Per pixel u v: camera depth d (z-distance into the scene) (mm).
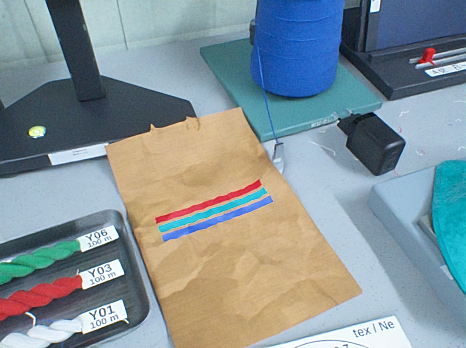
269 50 451
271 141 463
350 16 634
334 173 429
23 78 545
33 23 549
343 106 484
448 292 310
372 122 415
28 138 415
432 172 382
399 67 534
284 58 445
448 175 372
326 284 338
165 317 316
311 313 320
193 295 329
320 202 401
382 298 332
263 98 493
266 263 351
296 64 447
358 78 554
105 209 368
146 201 398
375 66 535
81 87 445
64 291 317
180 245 362
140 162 420
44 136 417
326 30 427
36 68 562
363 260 356
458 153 452
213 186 413
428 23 568
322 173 429
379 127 409
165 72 559
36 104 454
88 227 368
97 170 428
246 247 362
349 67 573
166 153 426
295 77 457
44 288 314
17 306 306
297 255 357
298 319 316
